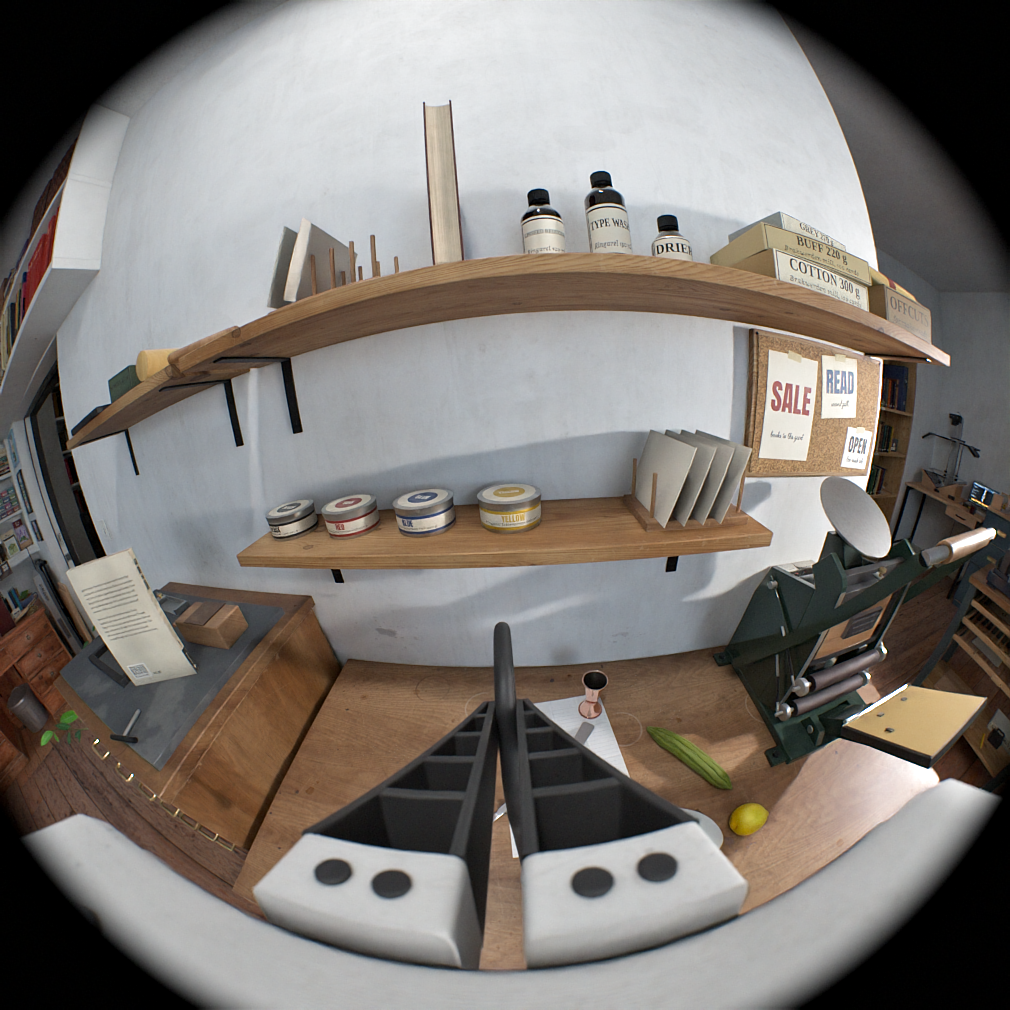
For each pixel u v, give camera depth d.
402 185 0.340
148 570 0.720
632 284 0.278
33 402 0.592
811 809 0.238
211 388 0.482
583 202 0.341
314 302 0.271
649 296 0.318
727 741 0.422
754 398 0.421
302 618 0.610
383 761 0.474
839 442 0.422
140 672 0.327
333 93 0.233
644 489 0.447
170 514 0.614
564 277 0.266
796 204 0.267
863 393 0.374
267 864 0.248
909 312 0.189
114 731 0.223
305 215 0.355
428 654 0.697
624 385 0.451
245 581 0.668
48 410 0.965
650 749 0.452
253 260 0.383
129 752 0.216
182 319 0.420
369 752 0.490
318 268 0.309
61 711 0.675
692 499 0.358
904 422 1.185
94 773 0.532
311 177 0.322
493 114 0.276
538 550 0.379
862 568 0.318
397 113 0.272
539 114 0.272
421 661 0.709
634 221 0.346
